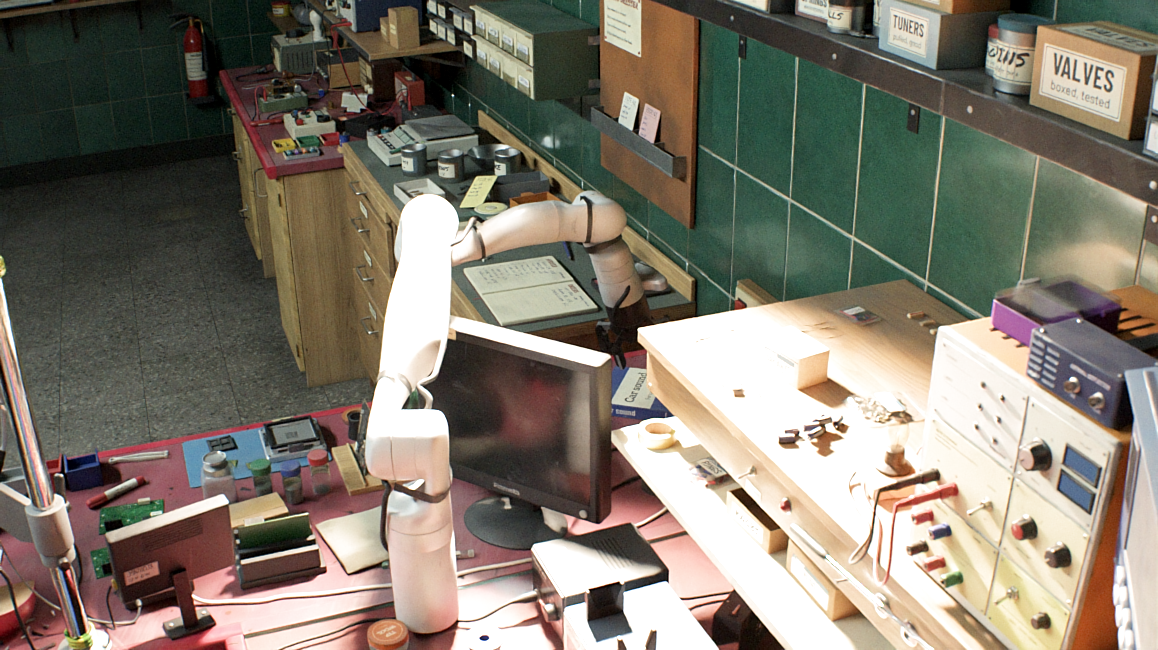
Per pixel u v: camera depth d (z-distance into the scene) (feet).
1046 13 4.604
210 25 20.338
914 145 5.633
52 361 13.852
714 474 5.159
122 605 5.602
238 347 14.129
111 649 5.300
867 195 6.092
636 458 5.364
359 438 6.740
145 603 5.576
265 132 13.158
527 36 8.894
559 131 10.333
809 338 4.962
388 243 10.536
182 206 18.860
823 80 6.286
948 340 3.415
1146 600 2.384
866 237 6.169
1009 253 5.109
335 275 12.754
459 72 13.009
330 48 15.715
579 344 8.096
